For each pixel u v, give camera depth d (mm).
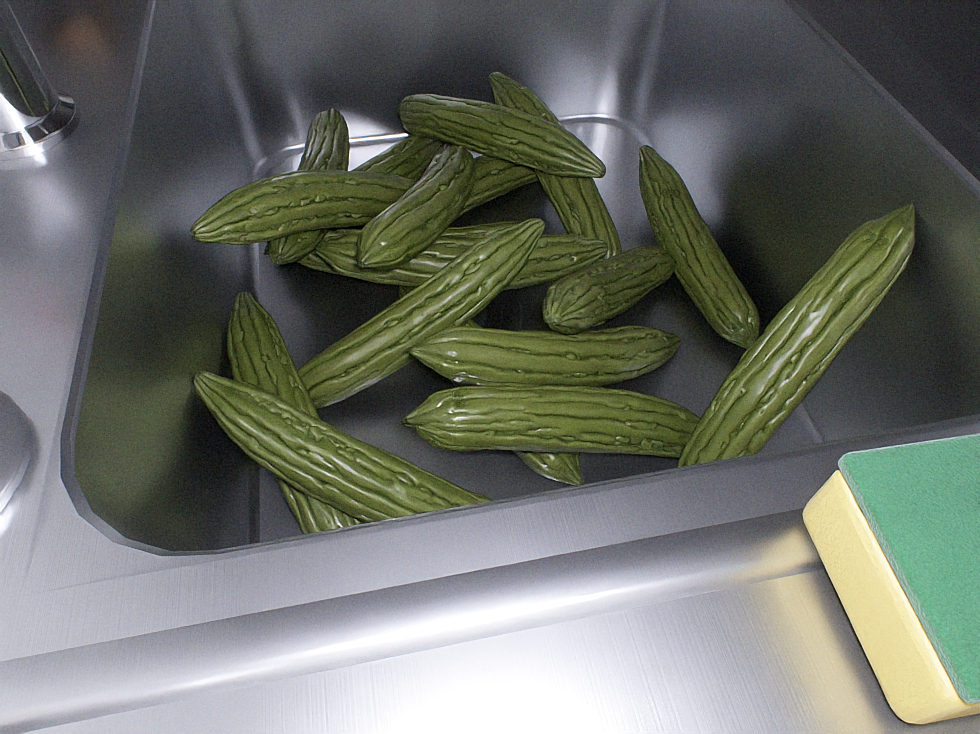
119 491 246
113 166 307
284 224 390
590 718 175
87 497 216
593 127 629
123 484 251
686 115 546
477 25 557
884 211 359
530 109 525
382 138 611
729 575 195
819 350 338
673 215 504
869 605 175
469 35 562
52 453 217
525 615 187
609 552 199
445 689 179
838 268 336
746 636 188
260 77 550
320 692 178
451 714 175
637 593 191
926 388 345
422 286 410
